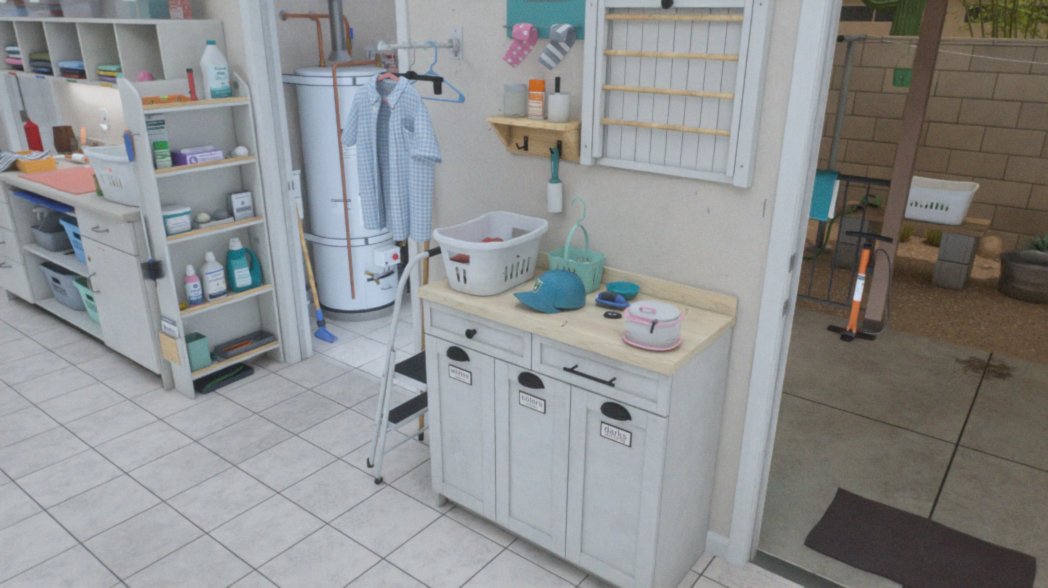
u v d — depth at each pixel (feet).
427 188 7.904
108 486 9.400
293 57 13.993
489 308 7.376
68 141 14.814
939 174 19.799
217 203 11.598
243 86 11.067
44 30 12.646
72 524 8.695
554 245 8.451
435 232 7.668
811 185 6.668
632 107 7.304
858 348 13.531
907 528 8.716
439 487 8.808
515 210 8.657
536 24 7.685
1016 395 11.881
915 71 12.579
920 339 13.934
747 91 6.426
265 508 9.006
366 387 11.956
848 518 8.873
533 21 7.697
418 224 8.086
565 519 7.619
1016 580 7.904
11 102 17.516
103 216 11.148
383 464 9.909
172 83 10.605
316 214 13.943
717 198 7.060
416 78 7.987
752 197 6.844
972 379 12.399
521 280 8.036
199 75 11.021
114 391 11.760
